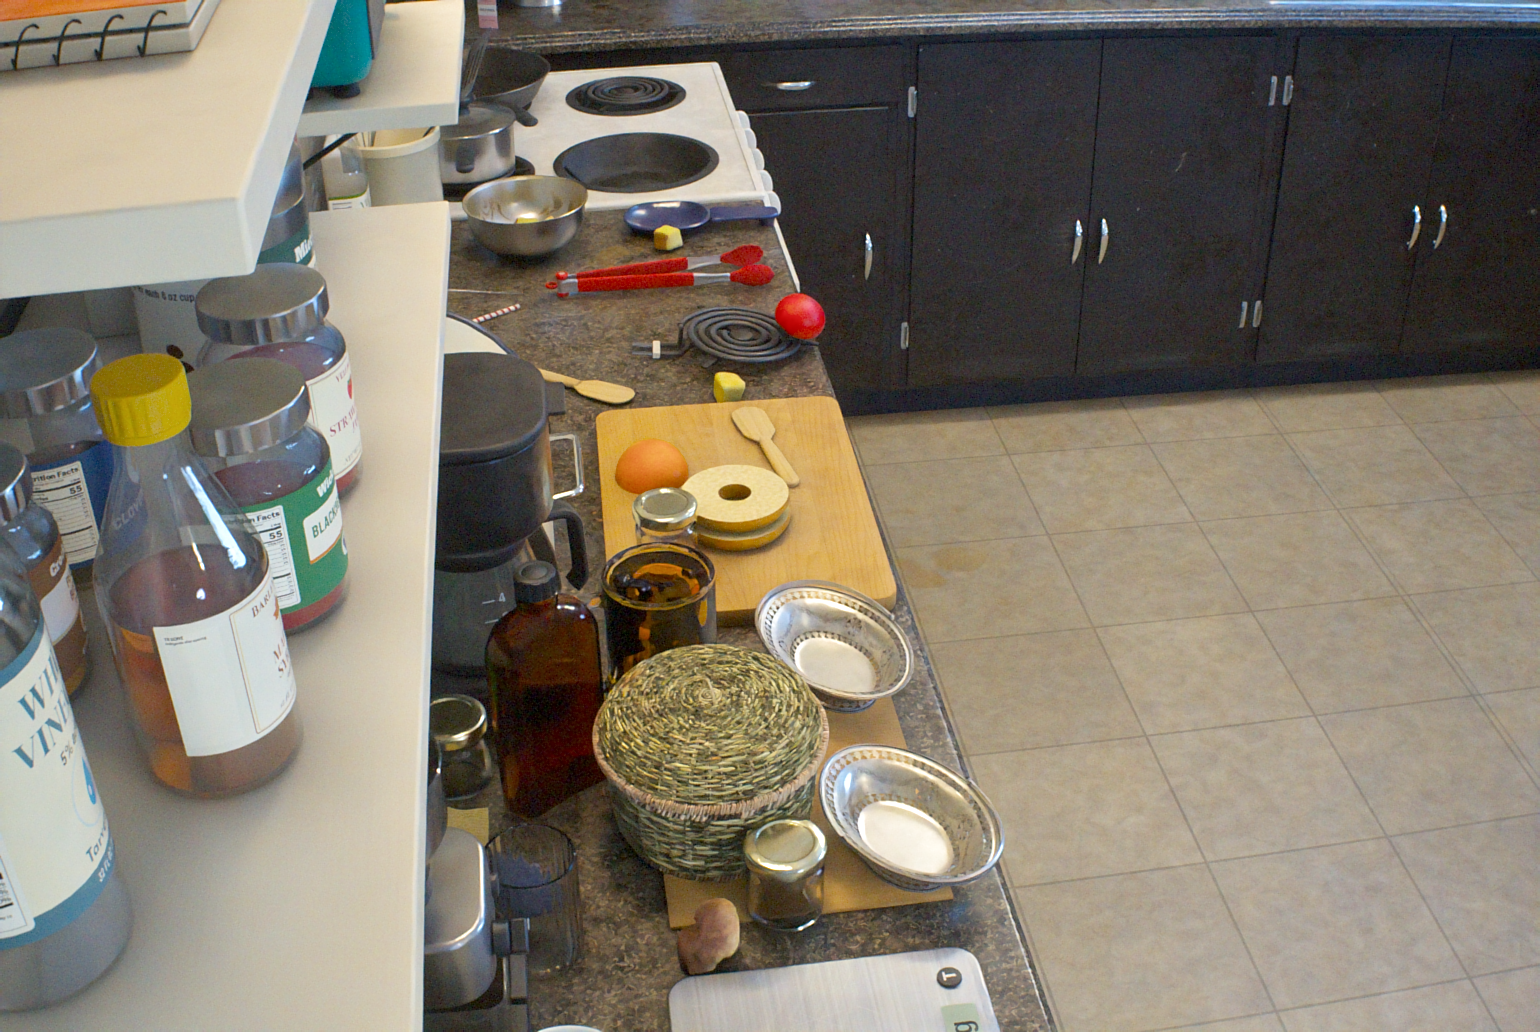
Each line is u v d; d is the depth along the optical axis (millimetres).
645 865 1297
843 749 1334
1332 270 3580
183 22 465
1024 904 2498
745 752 1219
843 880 1278
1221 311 3598
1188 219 3465
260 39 477
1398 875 2527
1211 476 3495
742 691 1269
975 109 3269
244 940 585
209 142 406
